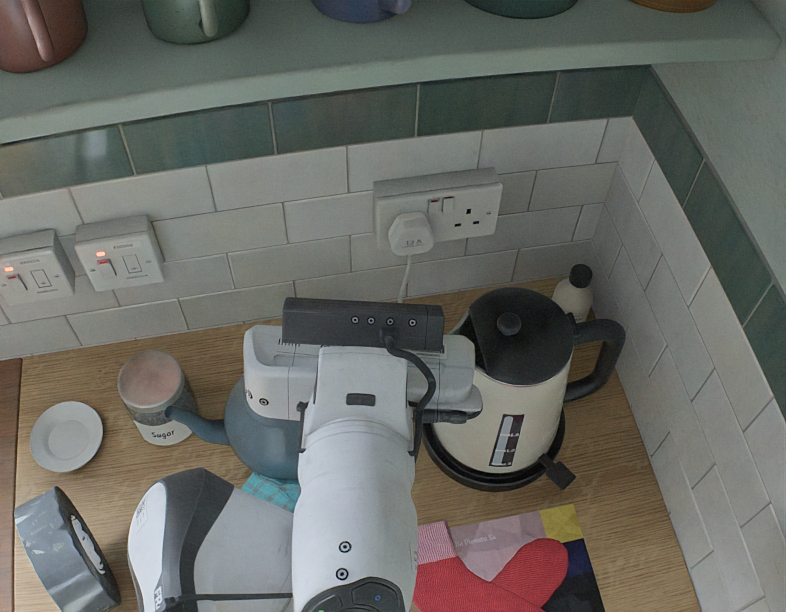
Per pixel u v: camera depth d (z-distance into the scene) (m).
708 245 0.743
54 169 0.769
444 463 0.925
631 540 0.893
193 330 1.055
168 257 0.921
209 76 0.499
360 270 1.018
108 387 1.001
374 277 1.034
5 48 0.481
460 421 0.631
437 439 0.935
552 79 0.799
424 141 0.844
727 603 0.782
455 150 0.864
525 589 0.857
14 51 0.484
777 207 0.627
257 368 0.626
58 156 0.756
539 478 0.938
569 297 0.986
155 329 1.036
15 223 0.819
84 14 0.514
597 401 0.998
